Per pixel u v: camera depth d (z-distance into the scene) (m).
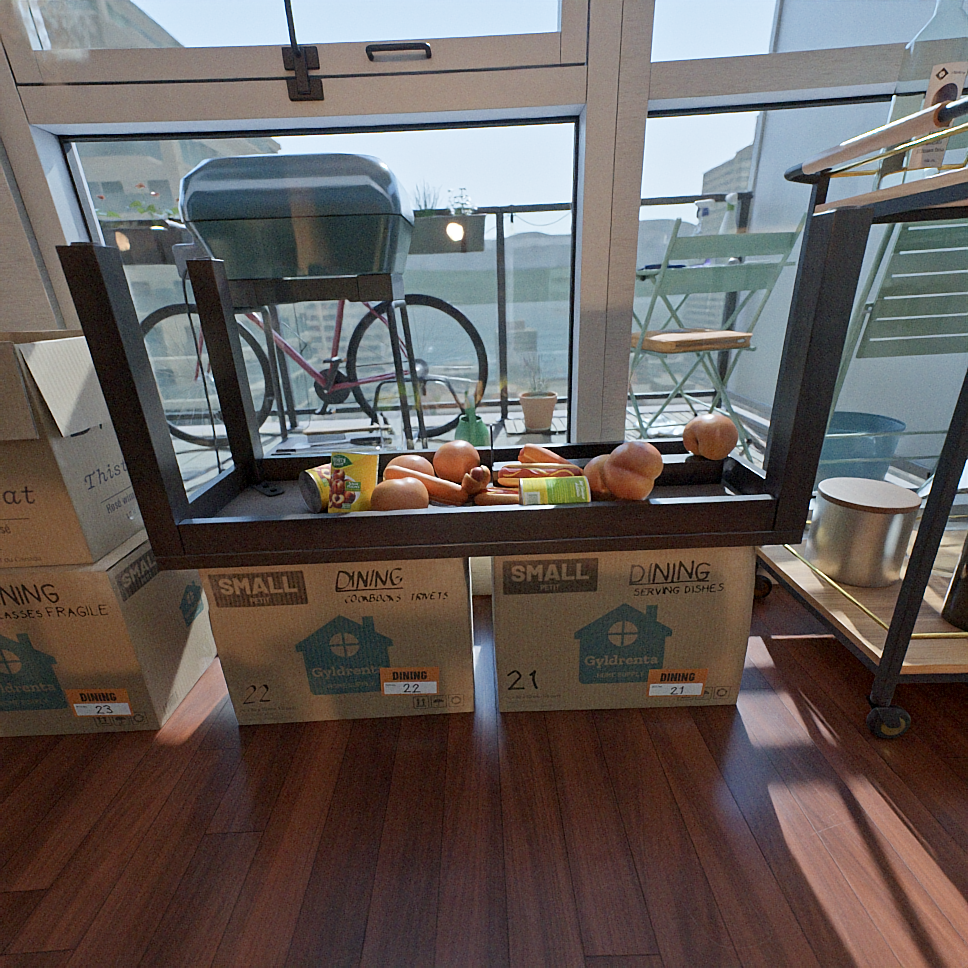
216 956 0.588
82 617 0.809
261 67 0.895
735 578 0.799
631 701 0.883
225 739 0.868
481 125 0.986
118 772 0.820
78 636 0.822
